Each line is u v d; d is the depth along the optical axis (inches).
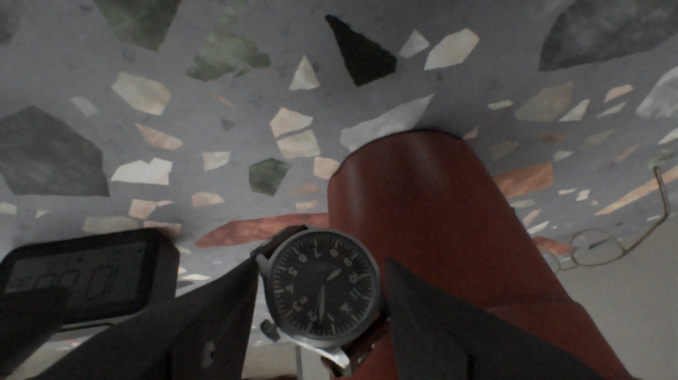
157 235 10.69
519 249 6.64
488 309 5.53
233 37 5.98
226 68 6.48
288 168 9.33
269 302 4.29
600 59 7.56
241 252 13.43
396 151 8.25
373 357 5.92
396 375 5.49
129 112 7.03
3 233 10.09
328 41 6.29
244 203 10.50
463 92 7.83
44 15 5.27
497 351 2.59
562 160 10.91
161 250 10.59
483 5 6.11
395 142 8.44
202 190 9.64
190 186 9.41
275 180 9.71
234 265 14.42
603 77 8.04
